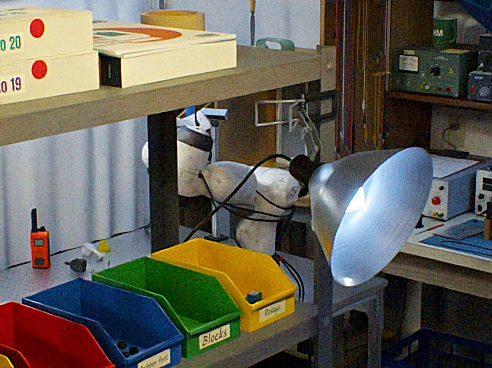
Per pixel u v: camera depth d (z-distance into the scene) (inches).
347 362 165.55
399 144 160.07
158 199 73.96
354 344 170.74
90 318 63.26
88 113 49.99
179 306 65.53
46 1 139.23
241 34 186.91
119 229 155.33
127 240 152.27
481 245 137.29
